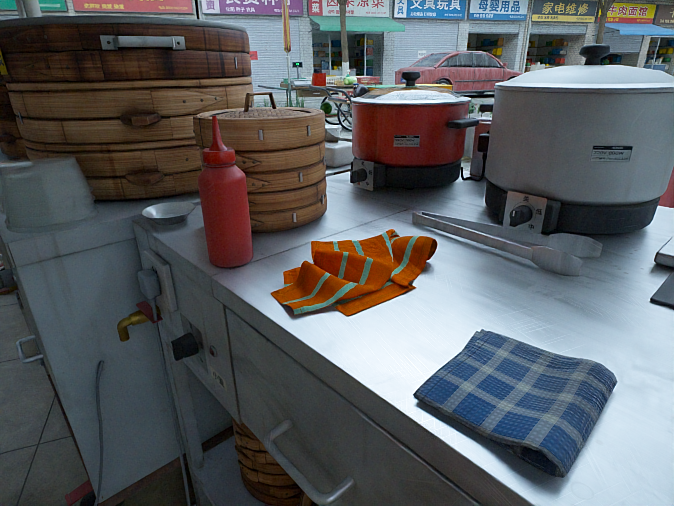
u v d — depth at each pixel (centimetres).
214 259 55.5
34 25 72.0
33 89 77.2
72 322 75.6
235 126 59.7
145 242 71.8
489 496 27.6
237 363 55.2
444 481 30.6
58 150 80.9
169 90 79.1
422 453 31.6
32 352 166.0
